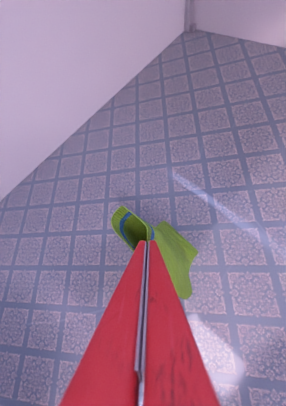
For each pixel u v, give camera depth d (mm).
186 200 405
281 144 398
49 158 567
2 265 463
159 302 83
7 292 431
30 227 486
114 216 190
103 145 530
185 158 446
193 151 447
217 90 500
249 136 425
